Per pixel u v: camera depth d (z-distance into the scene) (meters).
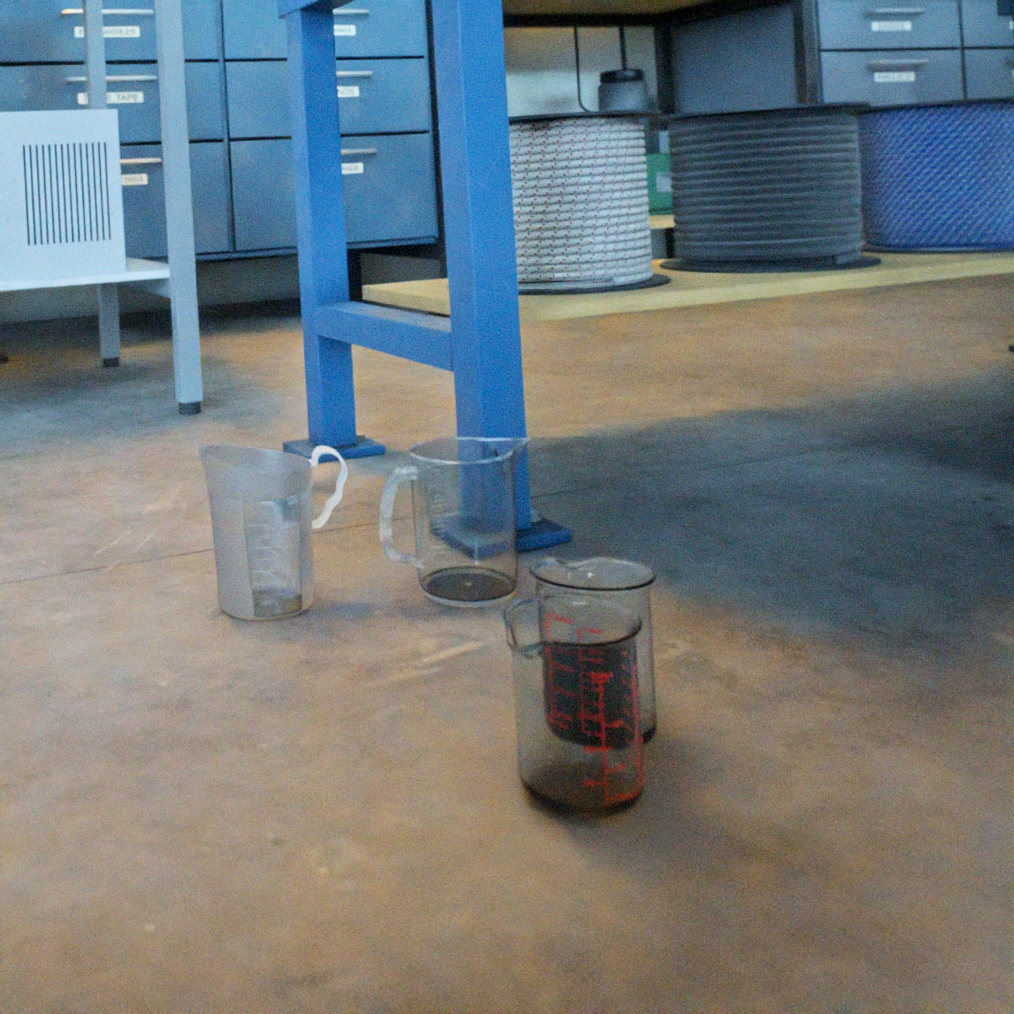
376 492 1.268
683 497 1.186
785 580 0.938
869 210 1.568
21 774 0.690
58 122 1.771
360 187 2.756
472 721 0.726
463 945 0.515
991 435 1.371
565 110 3.825
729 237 1.375
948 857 0.560
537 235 1.250
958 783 0.625
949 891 0.534
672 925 0.521
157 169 2.593
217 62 2.649
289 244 2.693
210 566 1.050
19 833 0.626
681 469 1.295
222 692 0.787
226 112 2.665
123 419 1.754
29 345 2.697
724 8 3.498
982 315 2.347
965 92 3.417
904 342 2.069
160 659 0.848
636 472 1.292
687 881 0.552
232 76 2.658
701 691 0.750
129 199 2.570
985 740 0.668
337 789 0.653
